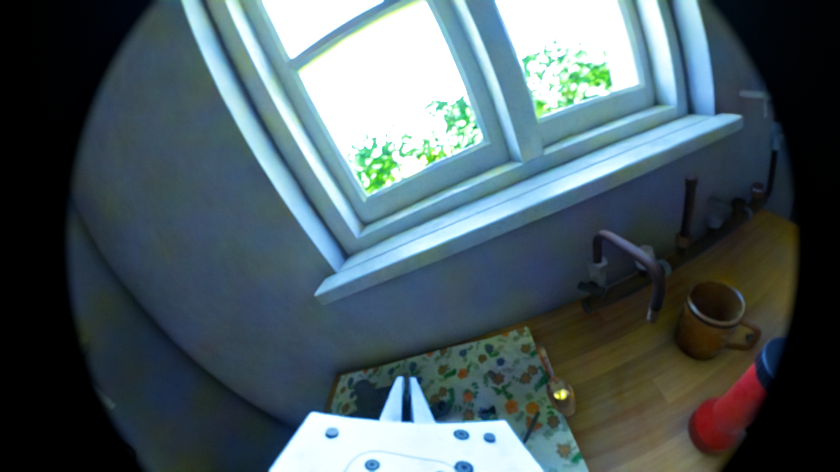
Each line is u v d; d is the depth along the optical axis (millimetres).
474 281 367
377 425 83
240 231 314
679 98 260
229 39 218
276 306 394
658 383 204
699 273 278
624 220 316
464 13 244
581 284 261
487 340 414
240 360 507
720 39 148
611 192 294
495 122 349
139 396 313
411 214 371
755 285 183
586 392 253
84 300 243
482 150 372
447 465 63
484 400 315
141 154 232
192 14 155
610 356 275
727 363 154
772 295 149
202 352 509
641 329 278
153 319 452
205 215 297
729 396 93
